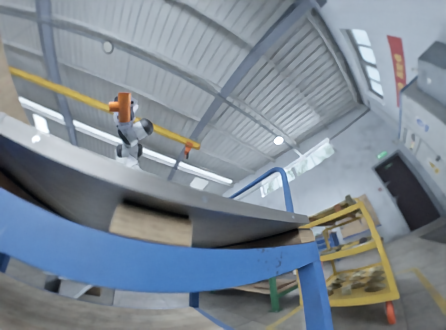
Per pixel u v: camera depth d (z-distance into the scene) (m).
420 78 0.633
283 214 0.221
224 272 0.135
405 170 2.052
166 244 0.121
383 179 2.560
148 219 0.123
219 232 0.252
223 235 0.283
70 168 0.078
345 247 0.770
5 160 0.056
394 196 2.176
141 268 0.093
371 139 2.994
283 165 6.036
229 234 0.275
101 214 0.183
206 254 0.137
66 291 0.341
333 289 0.629
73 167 0.078
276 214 0.209
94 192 0.113
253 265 0.161
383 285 0.351
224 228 0.223
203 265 0.128
